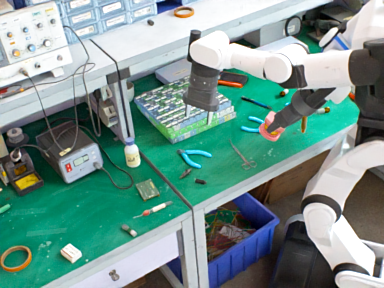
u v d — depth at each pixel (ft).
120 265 5.214
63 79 5.342
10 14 4.972
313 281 7.012
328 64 4.300
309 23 7.864
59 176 5.881
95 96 5.907
